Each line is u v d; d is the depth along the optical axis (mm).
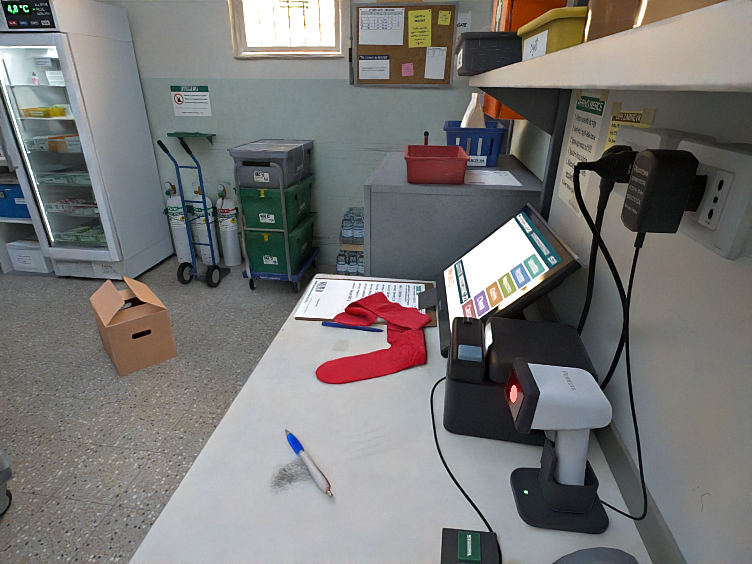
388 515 527
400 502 544
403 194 1125
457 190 1101
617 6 325
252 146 2860
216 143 3338
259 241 2951
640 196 358
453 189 1102
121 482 1632
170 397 2076
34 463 1711
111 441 1819
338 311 994
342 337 898
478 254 979
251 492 556
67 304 2942
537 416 451
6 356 2378
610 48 168
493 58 615
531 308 1021
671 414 471
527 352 607
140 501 1558
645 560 479
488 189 1089
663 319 499
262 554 482
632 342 569
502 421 615
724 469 385
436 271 1201
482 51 612
